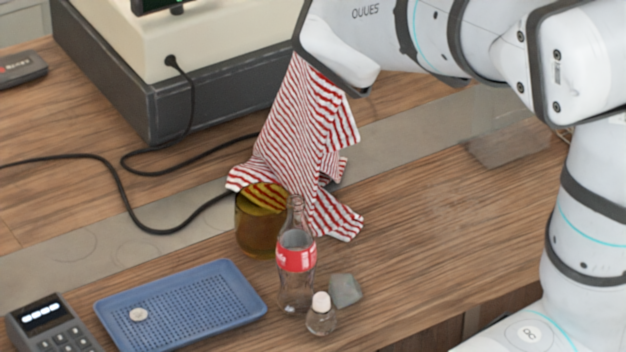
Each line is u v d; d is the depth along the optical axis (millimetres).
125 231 2184
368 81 1638
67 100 2435
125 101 2361
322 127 2039
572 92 1284
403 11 1485
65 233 2184
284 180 2205
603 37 1281
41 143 2347
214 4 2308
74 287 2092
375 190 2263
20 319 1977
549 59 1291
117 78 2359
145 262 2135
